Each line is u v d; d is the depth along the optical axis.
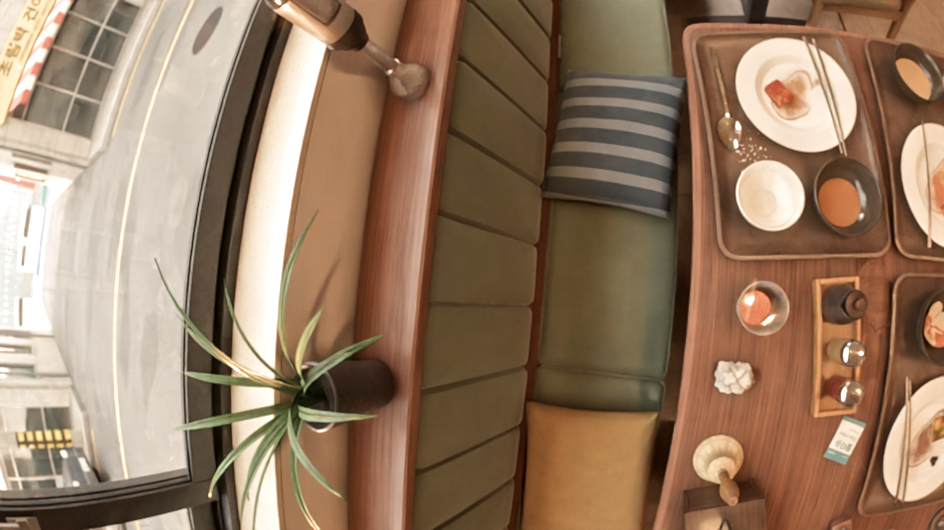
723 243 0.544
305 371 0.477
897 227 0.412
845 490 0.404
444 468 0.657
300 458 0.328
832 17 1.016
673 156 0.810
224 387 0.507
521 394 0.892
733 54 0.567
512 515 0.930
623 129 0.814
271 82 0.555
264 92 0.546
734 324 0.537
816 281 0.470
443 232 0.643
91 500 0.288
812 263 0.491
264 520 0.466
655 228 0.867
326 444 0.553
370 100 0.615
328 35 0.430
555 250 0.965
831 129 0.472
